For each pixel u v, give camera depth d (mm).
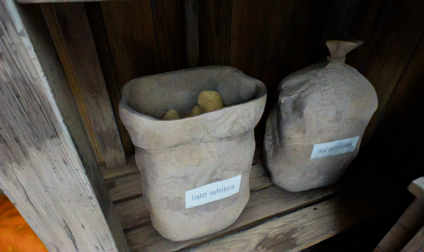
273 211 626
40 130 174
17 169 184
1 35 137
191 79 509
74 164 200
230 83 515
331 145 572
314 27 905
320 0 851
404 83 748
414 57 709
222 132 383
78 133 215
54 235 236
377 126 860
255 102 387
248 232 575
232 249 540
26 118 166
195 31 686
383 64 797
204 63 819
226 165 446
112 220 292
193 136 362
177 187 423
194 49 714
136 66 740
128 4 641
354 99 525
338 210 630
